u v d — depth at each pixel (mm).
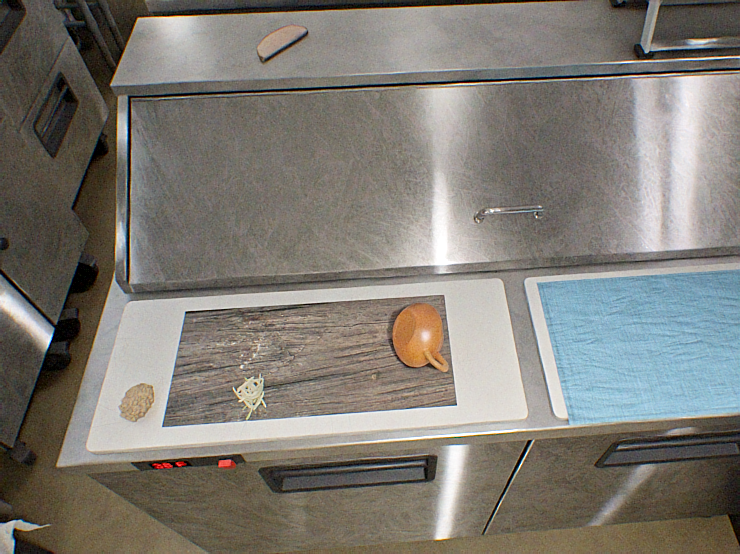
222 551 1317
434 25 1013
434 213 924
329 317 871
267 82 926
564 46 976
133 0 3213
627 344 845
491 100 953
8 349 1532
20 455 1576
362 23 1016
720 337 853
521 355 849
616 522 1407
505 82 956
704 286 908
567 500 1178
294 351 836
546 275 937
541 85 960
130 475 834
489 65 942
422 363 778
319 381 807
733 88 974
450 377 812
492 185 934
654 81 970
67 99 2102
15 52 1776
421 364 781
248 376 812
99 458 755
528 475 1002
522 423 787
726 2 961
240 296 894
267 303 887
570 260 933
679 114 964
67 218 1846
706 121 965
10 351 1539
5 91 1720
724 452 993
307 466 859
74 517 1586
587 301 890
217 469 843
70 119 2070
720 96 971
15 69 1773
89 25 2562
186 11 1087
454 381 808
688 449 996
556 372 819
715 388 804
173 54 957
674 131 960
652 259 949
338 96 943
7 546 1322
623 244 931
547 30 1005
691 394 798
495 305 886
